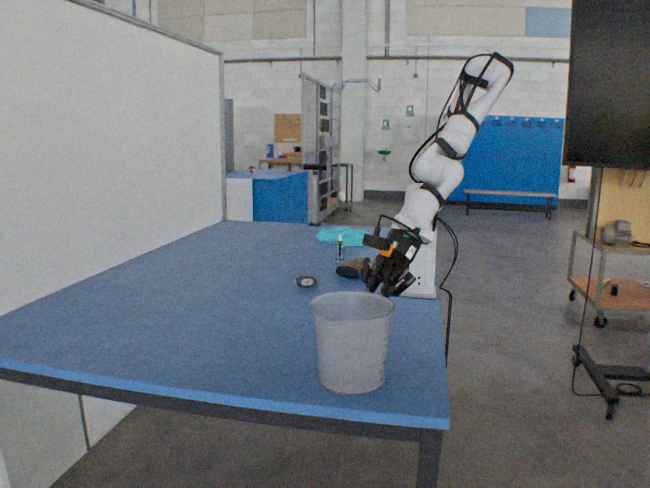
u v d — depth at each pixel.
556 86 9.344
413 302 1.390
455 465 1.943
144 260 1.812
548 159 9.222
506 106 9.631
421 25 9.590
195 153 2.318
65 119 1.420
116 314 1.255
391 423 0.824
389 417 0.822
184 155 2.209
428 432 0.825
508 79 1.108
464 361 2.901
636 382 2.590
